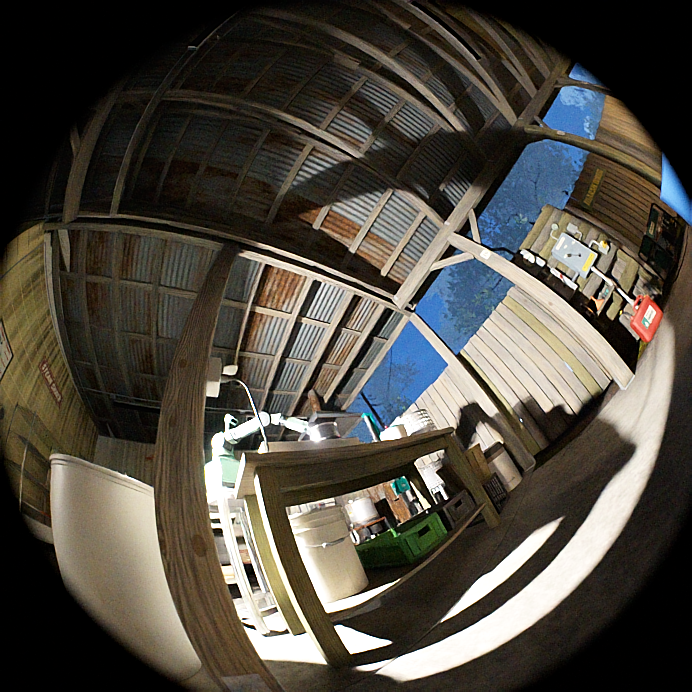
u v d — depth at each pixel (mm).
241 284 2292
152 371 2305
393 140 1686
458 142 1657
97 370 1595
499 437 2121
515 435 1807
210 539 287
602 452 514
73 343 1165
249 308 2370
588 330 1008
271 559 615
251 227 2129
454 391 2745
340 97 1181
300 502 936
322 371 3896
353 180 2023
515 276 1578
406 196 2103
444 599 407
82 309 1036
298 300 2698
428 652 147
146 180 1104
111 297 1382
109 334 1584
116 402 1874
